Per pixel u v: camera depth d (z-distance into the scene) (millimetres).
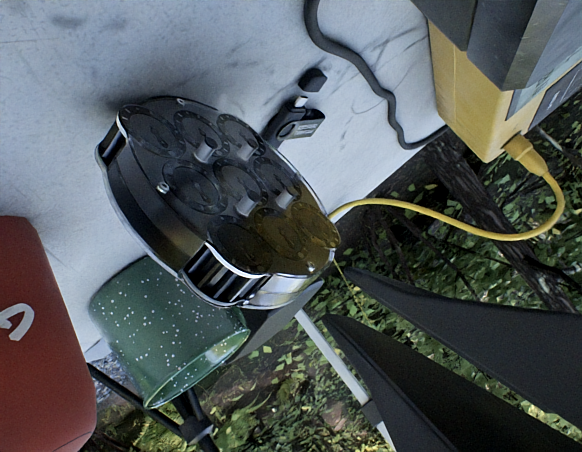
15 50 186
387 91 423
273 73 301
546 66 220
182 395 1515
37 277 243
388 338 172
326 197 564
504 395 12986
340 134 444
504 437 144
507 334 122
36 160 234
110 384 1490
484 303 129
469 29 221
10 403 207
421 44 405
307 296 529
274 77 305
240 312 460
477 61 230
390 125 511
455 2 211
